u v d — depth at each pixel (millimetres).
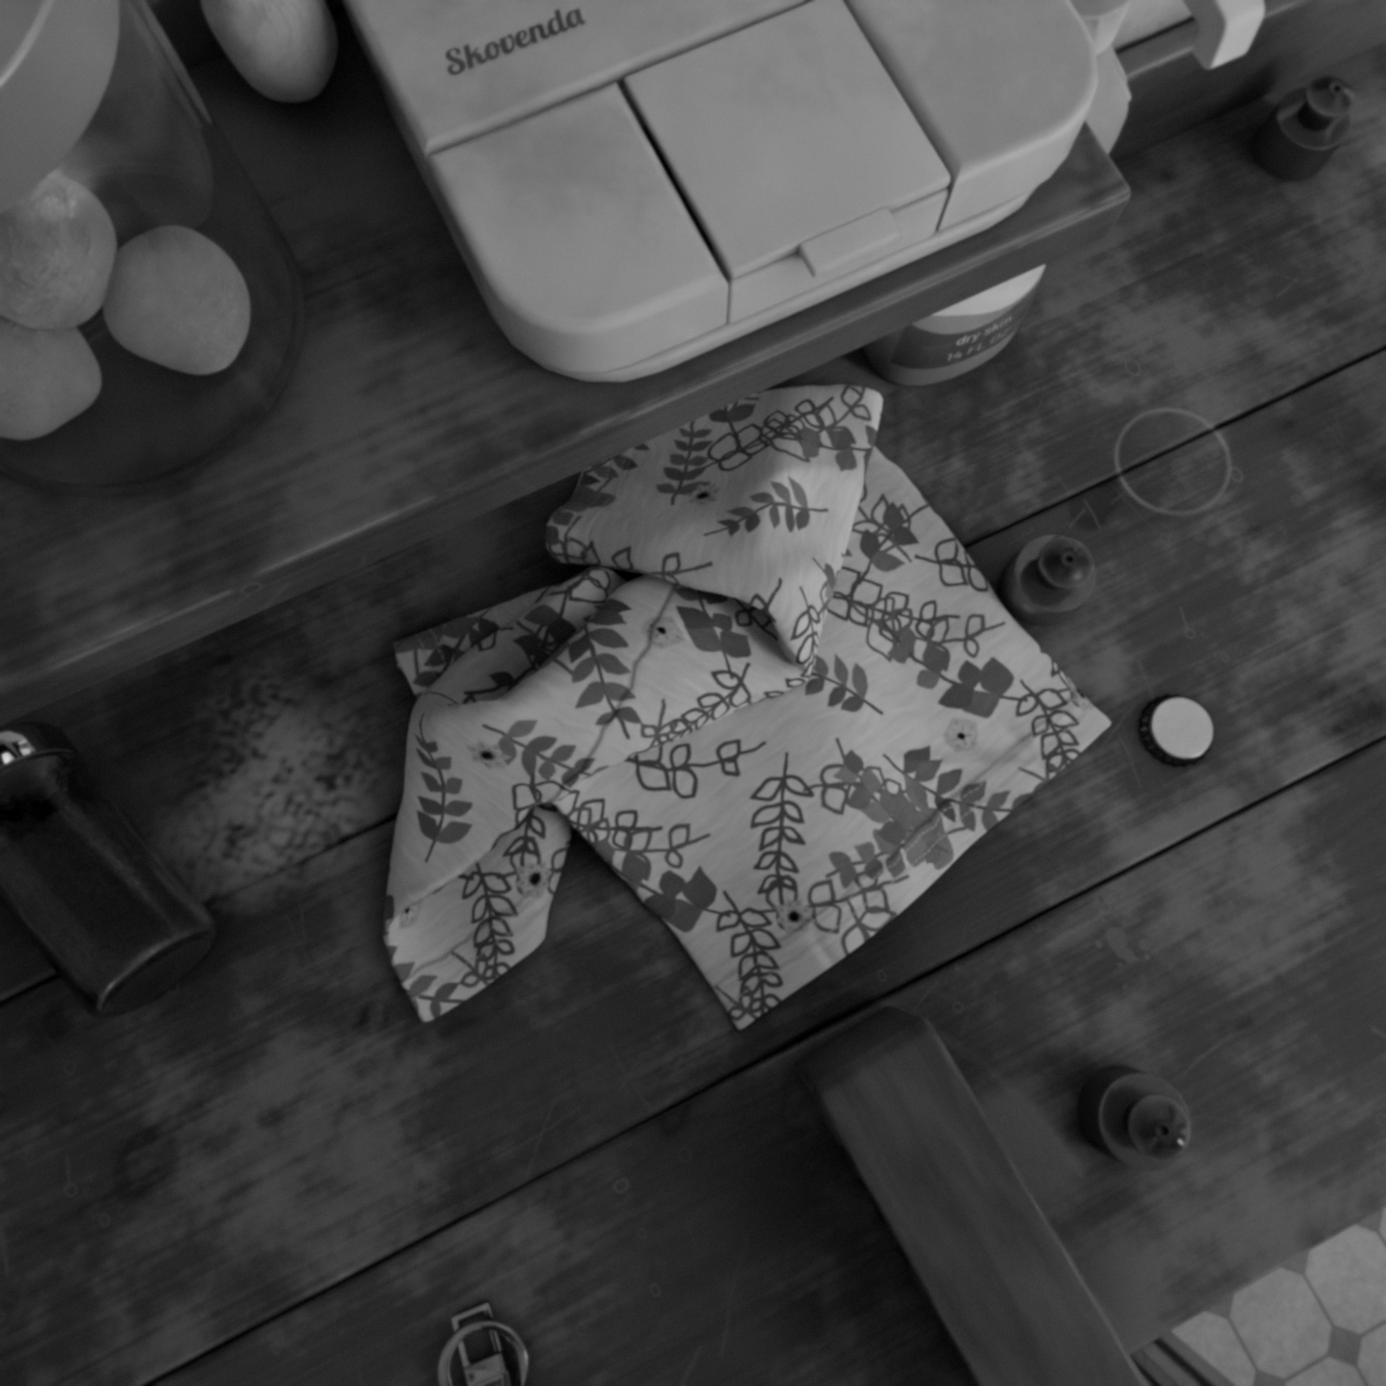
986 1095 397
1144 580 445
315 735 425
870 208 221
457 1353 375
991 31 231
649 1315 379
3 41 147
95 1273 379
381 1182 387
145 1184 386
